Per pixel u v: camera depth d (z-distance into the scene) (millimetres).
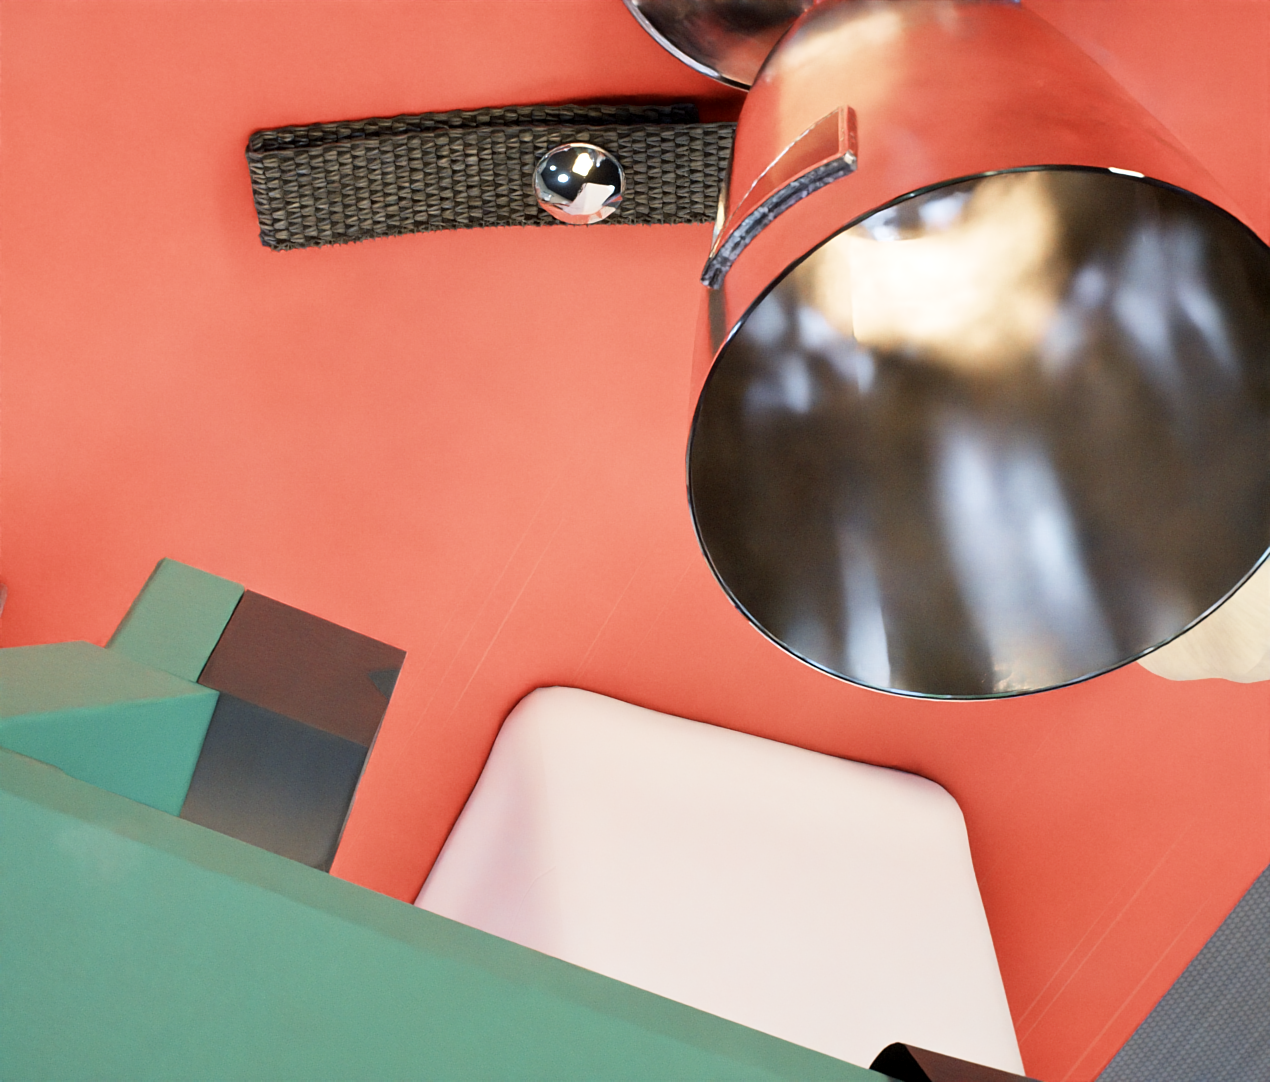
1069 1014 666
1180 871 642
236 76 506
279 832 162
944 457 434
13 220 518
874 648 409
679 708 600
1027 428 434
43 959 112
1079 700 609
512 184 517
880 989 564
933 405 439
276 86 508
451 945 125
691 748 593
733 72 510
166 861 122
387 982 120
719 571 391
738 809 586
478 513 566
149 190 517
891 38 400
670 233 533
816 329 442
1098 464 426
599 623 585
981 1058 558
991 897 641
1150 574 412
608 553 575
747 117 416
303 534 565
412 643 583
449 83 511
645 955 544
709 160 513
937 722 609
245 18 499
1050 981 659
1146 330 427
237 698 160
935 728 610
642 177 515
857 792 603
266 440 551
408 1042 116
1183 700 612
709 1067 122
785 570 408
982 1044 561
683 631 588
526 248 532
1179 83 524
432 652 585
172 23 498
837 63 400
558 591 579
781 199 377
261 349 539
